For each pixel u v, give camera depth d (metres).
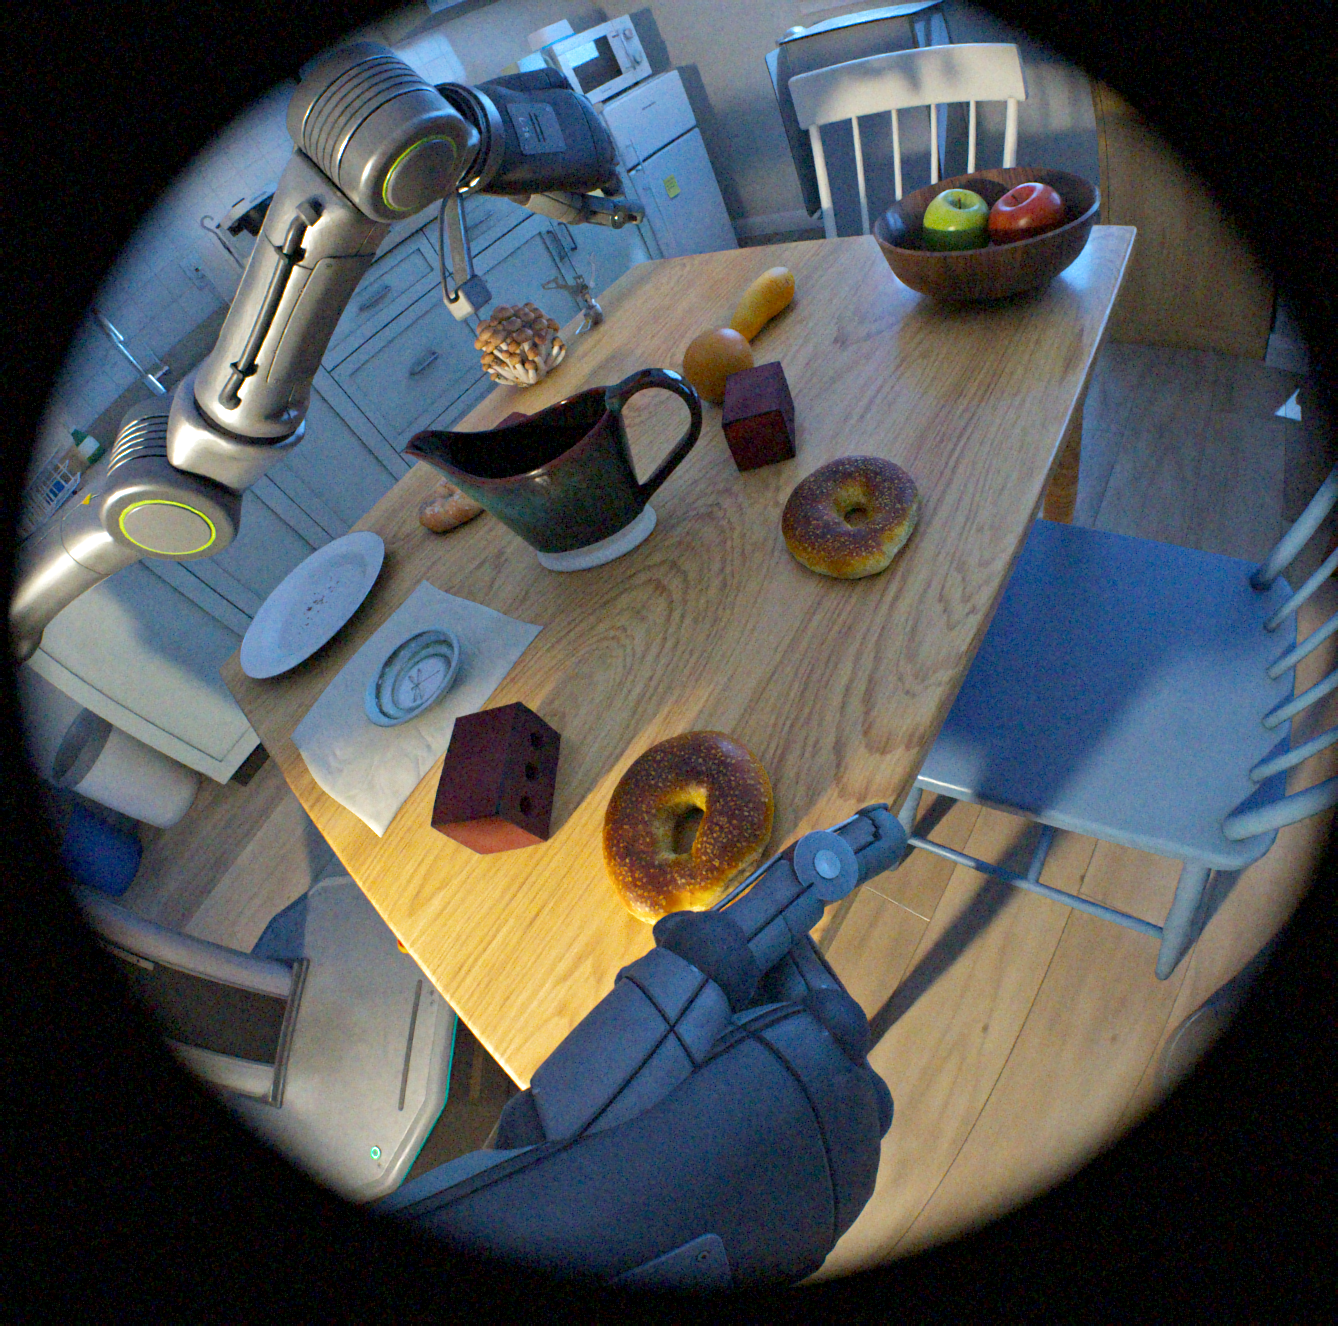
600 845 0.344
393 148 0.248
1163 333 1.401
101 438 1.547
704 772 0.315
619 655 0.432
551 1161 0.100
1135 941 0.757
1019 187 0.493
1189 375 1.336
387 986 0.868
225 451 0.379
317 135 0.246
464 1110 0.776
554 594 0.504
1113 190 1.209
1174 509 1.141
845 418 0.503
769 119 2.422
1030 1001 0.767
